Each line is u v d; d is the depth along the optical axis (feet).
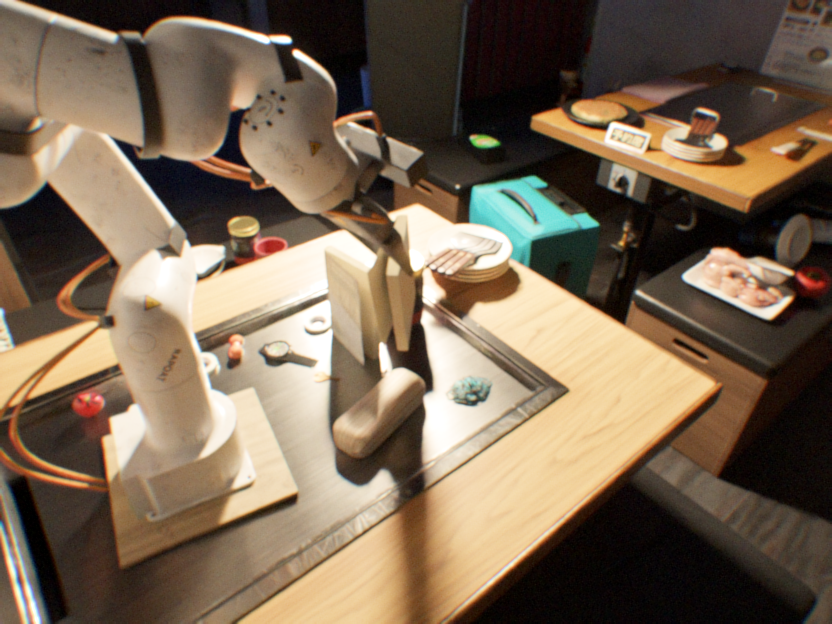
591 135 5.678
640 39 8.858
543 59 13.847
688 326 4.842
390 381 2.774
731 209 8.727
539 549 2.212
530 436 2.627
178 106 1.507
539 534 2.239
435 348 3.163
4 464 2.490
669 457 5.409
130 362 1.955
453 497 2.361
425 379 2.969
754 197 4.671
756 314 4.832
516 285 3.584
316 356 3.088
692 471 5.288
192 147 1.576
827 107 6.567
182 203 9.195
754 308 4.921
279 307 3.338
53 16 1.443
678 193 5.765
